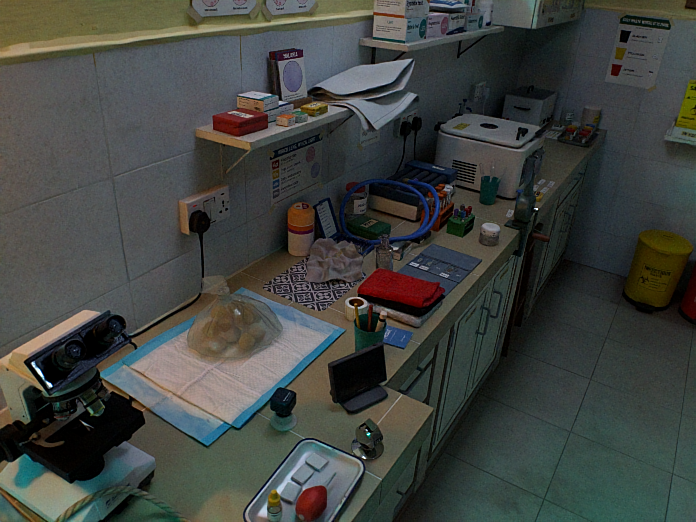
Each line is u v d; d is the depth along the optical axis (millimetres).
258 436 1063
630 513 1967
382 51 1918
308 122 1386
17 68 915
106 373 1186
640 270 3121
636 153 3189
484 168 2169
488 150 2132
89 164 1090
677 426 2361
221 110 1354
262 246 1669
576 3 2993
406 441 1070
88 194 1109
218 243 1494
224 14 1274
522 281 2830
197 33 1212
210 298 1472
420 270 1648
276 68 1430
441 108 2511
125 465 897
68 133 1032
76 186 1080
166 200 1291
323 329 1369
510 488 2048
